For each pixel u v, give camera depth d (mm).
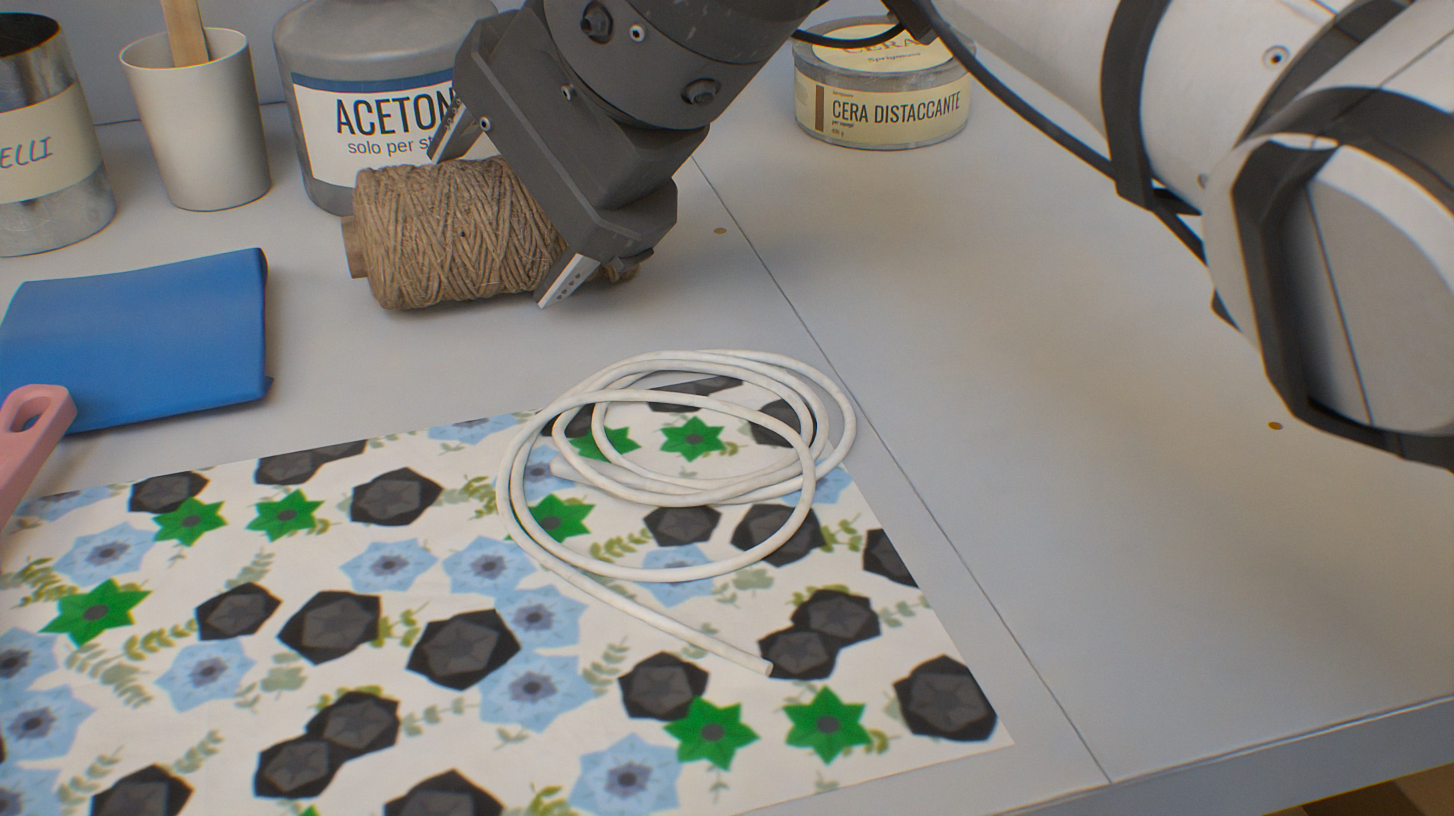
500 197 624
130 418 572
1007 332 629
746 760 419
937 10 411
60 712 444
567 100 545
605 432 569
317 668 457
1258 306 298
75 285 652
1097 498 524
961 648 458
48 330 610
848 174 779
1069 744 422
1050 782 410
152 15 845
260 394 581
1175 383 590
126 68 718
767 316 647
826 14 970
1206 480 532
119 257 717
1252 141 282
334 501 534
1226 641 458
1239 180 281
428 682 450
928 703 437
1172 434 558
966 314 644
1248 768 423
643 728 431
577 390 587
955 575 489
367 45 690
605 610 477
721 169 790
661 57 492
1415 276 260
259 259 658
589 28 492
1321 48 323
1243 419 566
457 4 723
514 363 618
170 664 461
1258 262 283
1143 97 350
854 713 434
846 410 570
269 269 701
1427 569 485
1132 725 428
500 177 627
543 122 559
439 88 706
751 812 403
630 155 537
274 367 620
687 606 478
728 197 758
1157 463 542
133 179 800
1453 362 267
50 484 550
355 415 586
